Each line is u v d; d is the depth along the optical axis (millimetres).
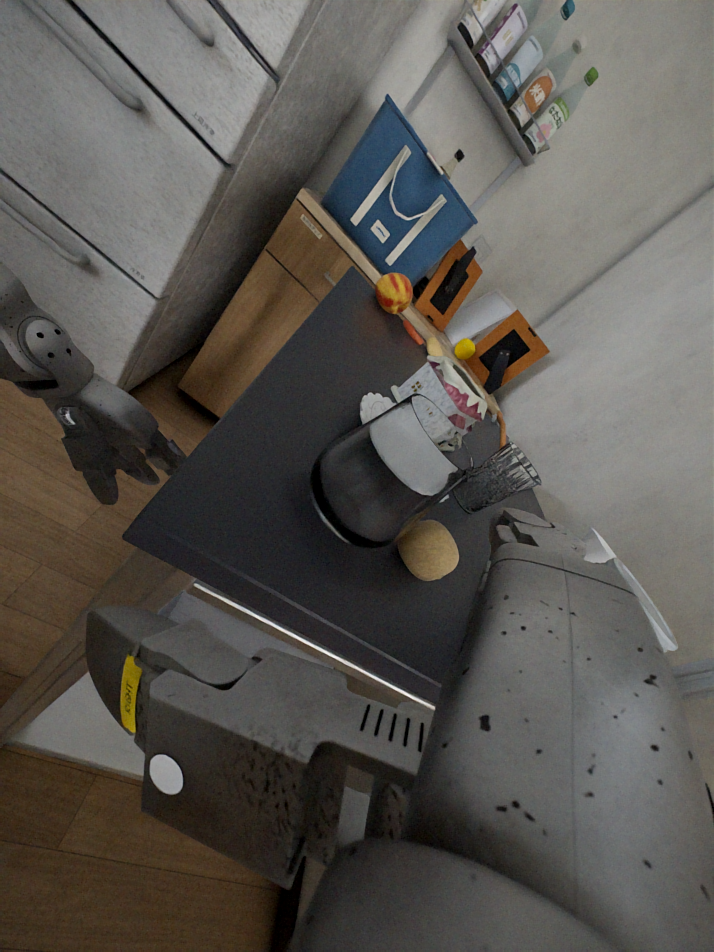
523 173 1277
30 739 543
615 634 62
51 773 686
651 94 1131
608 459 888
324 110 1001
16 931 573
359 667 270
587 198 1302
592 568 86
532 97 1095
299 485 262
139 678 78
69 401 319
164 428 1320
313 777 64
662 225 1328
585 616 66
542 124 1126
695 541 646
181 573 210
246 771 61
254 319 1201
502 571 83
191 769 65
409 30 1099
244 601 204
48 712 571
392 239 1067
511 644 62
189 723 64
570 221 1347
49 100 716
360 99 1202
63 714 582
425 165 954
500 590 76
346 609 227
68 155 767
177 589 221
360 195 1010
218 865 780
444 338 1332
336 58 840
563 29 1069
